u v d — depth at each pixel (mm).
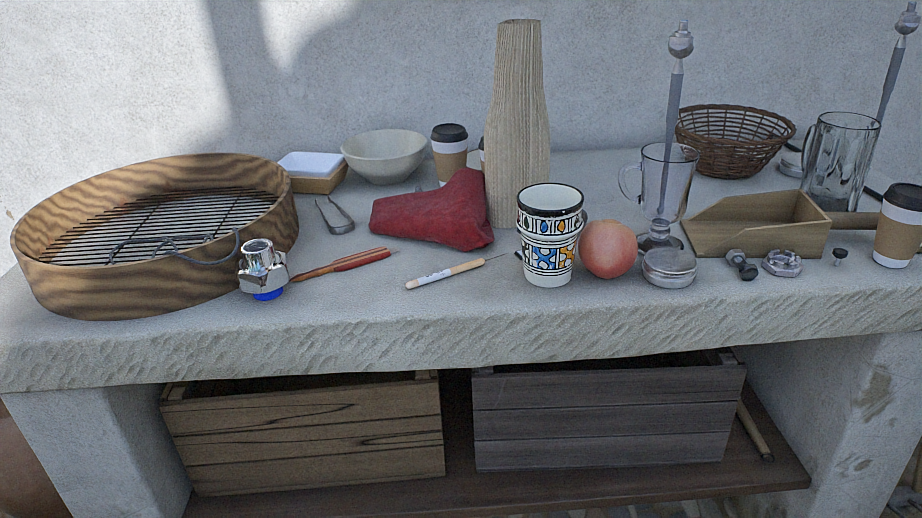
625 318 761
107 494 945
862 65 1176
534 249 760
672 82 824
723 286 775
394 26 1098
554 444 1074
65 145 1175
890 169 1299
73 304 756
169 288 760
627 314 758
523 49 808
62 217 948
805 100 1209
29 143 1168
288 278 786
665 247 816
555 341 775
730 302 758
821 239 807
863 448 985
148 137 1177
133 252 890
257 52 1107
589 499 1053
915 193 753
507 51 815
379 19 1090
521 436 1063
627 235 765
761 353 1223
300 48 1108
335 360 774
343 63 1127
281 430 1013
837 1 1109
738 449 1130
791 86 1193
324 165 1120
